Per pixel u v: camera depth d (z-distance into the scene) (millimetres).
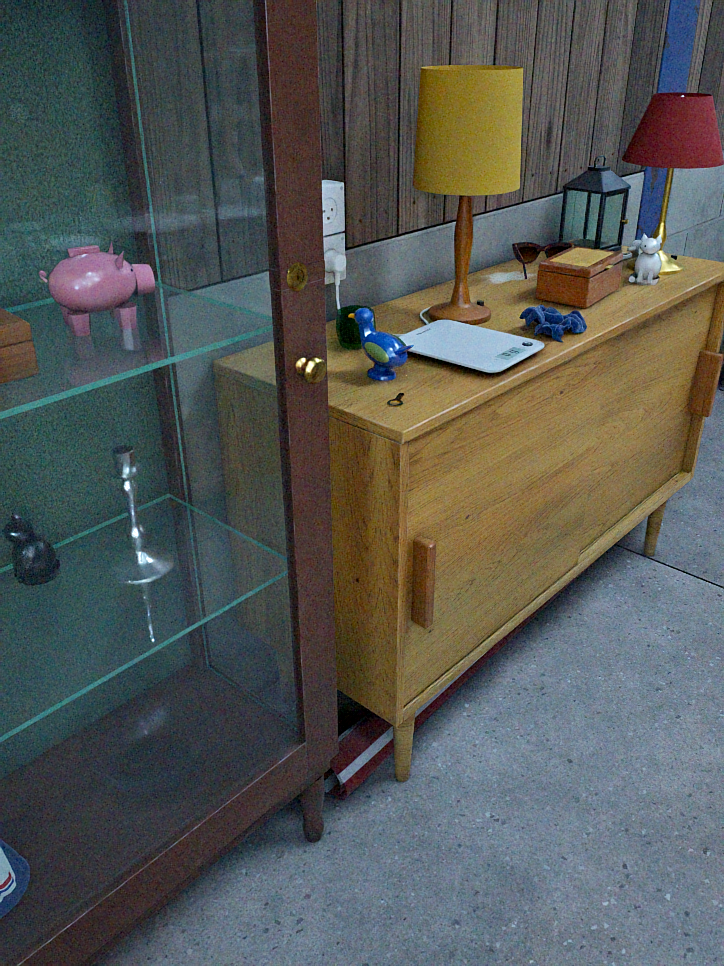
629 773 1637
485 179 1421
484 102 1368
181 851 1177
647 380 1846
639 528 2418
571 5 1869
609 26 2007
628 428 1853
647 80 2224
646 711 1782
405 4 1502
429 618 1356
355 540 1336
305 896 1412
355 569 1363
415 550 1310
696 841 1501
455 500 1362
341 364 1405
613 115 2152
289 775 1317
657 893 1413
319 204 978
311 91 916
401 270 1729
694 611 2080
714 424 3029
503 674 1885
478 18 1656
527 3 1752
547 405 1493
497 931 1356
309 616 1222
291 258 973
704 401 2062
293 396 1049
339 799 1582
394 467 1213
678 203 2609
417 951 1328
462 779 1626
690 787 1606
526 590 1681
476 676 1880
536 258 1958
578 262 1666
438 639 1472
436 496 1315
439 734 1729
